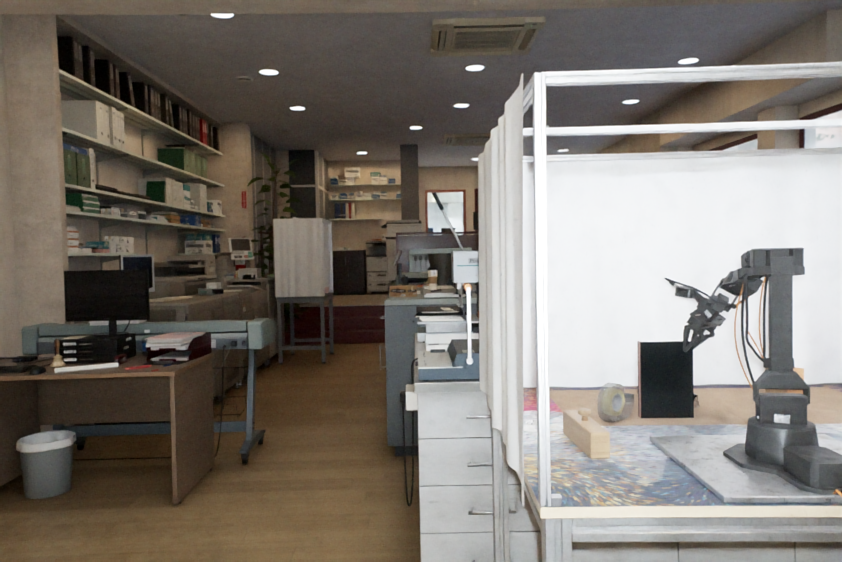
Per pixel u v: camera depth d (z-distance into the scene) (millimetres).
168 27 5870
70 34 5853
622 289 2333
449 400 2426
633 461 1511
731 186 2317
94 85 6048
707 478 1358
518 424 1427
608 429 1780
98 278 4229
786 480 1339
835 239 2323
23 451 3921
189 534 3391
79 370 3844
